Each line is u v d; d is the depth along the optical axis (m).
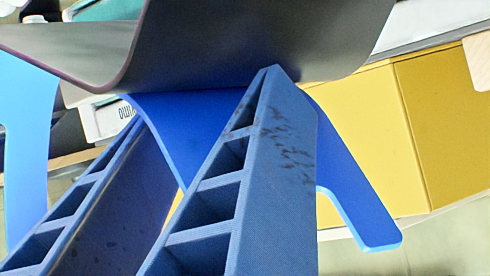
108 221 0.185
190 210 0.162
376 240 0.188
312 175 0.175
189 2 0.176
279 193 0.162
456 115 0.627
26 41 0.234
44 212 0.326
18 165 0.319
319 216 0.677
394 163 0.617
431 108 0.616
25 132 0.317
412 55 0.614
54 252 0.177
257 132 0.166
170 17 0.177
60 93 2.186
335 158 0.199
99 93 0.190
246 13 0.184
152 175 0.195
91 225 0.182
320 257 1.803
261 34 0.189
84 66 0.210
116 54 0.224
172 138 0.188
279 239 0.154
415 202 0.610
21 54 0.220
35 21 0.275
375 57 0.609
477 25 0.550
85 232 0.181
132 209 0.189
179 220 0.160
